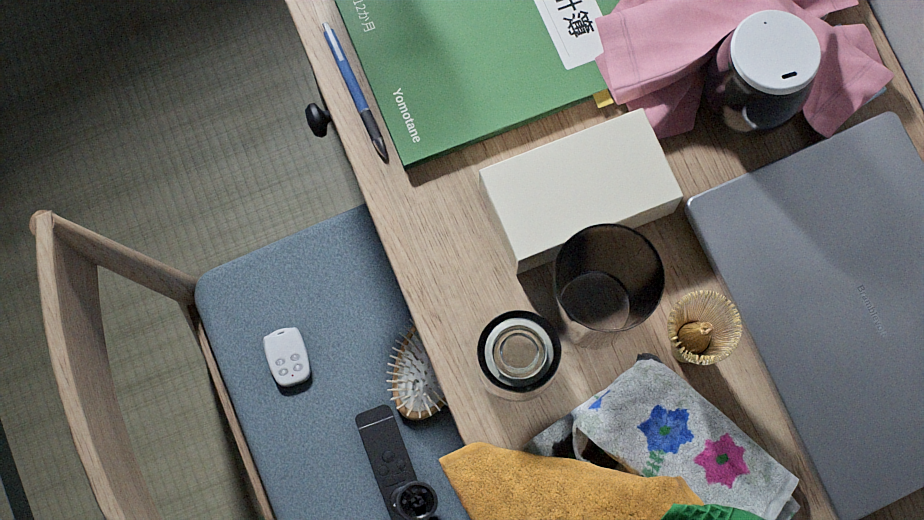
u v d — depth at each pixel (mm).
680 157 1193
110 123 1961
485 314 1162
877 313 1143
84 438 1083
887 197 1166
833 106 1191
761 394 1145
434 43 1201
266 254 1472
